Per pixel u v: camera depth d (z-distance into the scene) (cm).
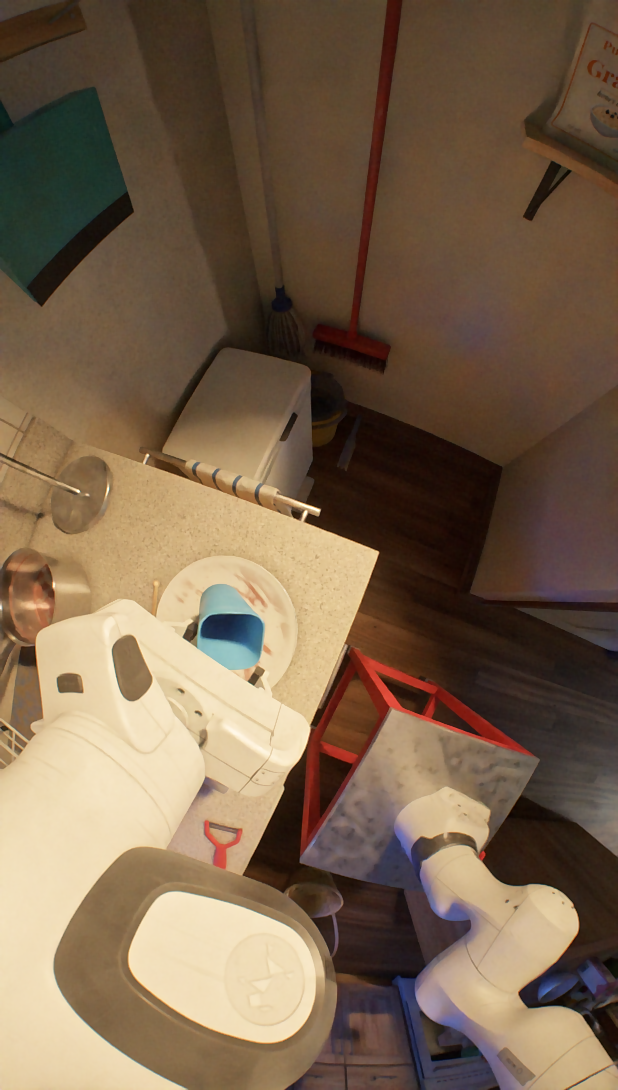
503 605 114.2
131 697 12.3
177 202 37.6
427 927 79.6
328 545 45.6
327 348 96.3
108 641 12.3
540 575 82.0
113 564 45.6
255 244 66.1
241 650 31.8
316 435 129.4
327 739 129.3
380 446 142.7
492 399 96.2
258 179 44.6
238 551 45.6
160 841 9.6
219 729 17.8
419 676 131.9
